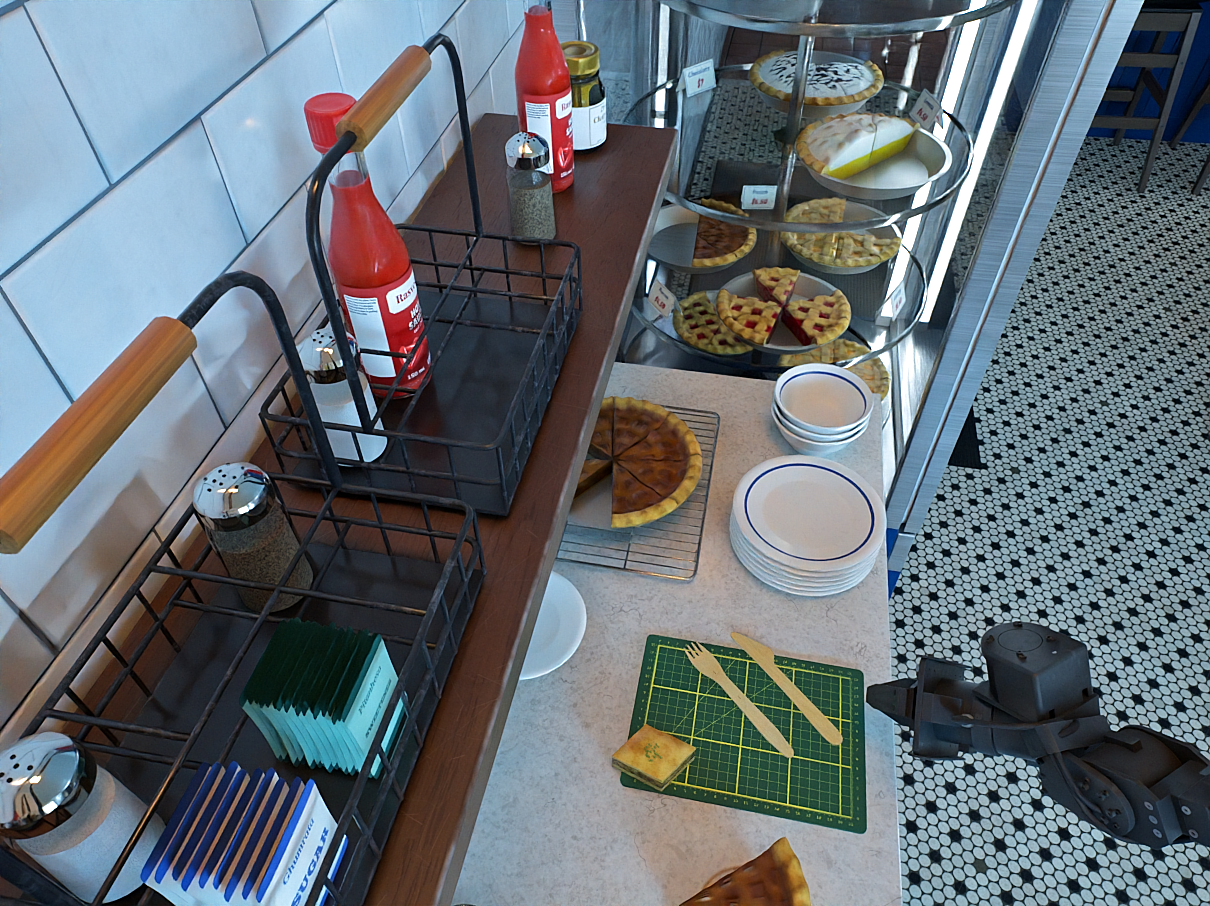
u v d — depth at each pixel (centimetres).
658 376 128.4
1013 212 111.6
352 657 35.3
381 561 46.2
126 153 40.4
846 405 116.2
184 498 48.0
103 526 42.2
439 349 54.7
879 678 93.1
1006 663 70.2
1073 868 165.0
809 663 94.0
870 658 94.8
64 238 37.5
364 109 39.9
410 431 53.3
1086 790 66.1
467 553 47.7
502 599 45.5
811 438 110.8
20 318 36.1
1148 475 235.3
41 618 39.2
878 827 82.1
